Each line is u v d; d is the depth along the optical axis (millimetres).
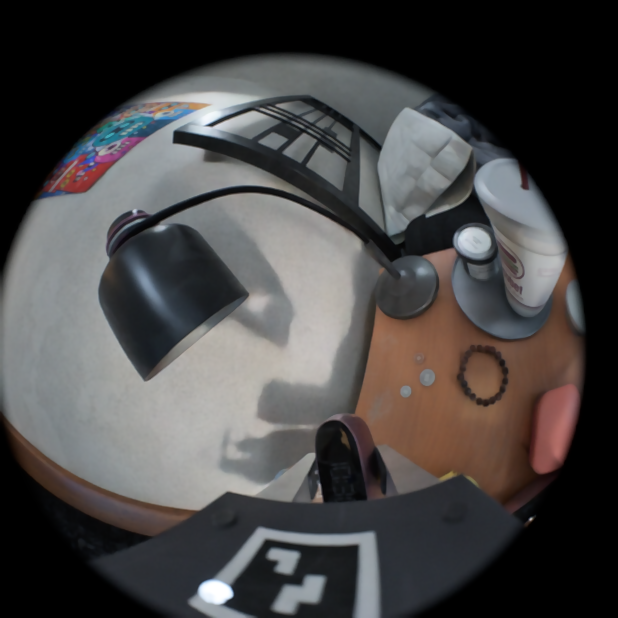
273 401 287
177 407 212
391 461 68
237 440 256
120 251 57
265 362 278
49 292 77
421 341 208
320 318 329
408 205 341
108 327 157
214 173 206
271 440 286
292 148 285
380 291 278
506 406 78
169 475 195
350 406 381
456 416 135
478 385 119
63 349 108
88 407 133
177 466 204
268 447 283
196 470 220
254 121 213
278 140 261
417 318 221
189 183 188
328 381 343
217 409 242
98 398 146
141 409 184
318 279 326
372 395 261
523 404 57
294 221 296
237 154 182
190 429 220
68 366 115
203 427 230
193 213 204
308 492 72
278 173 229
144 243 64
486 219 142
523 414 53
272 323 282
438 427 151
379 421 233
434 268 190
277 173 229
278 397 291
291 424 305
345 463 79
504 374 88
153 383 195
